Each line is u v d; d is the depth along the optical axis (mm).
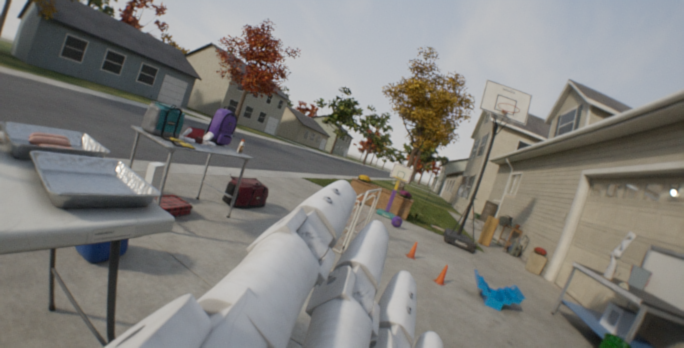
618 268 2737
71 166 604
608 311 1927
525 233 6690
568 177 5173
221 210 2978
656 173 2358
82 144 814
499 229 9077
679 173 1877
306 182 7152
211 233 2327
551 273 4592
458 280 3198
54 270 790
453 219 10896
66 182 534
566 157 5534
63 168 583
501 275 4039
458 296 2650
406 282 87
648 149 2541
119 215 523
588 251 3743
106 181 649
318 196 78
